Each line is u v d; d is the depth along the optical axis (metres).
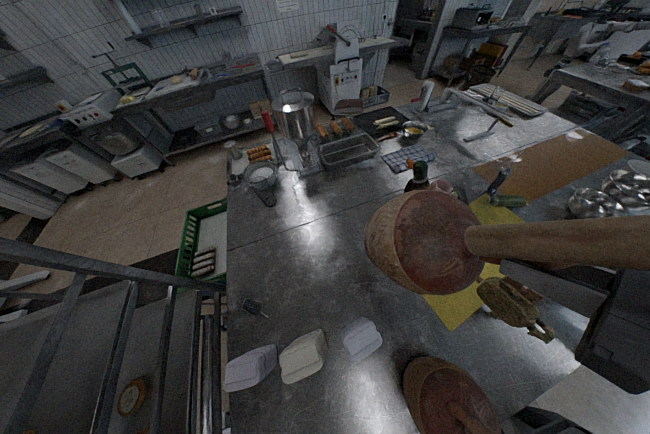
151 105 1.767
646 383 0.072
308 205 0.726
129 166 2.091
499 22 2.500
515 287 0.371
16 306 1.391
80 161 1.933
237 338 0.472
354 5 2.134
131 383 0.426
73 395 0.270
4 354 0.314
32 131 1.604
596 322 0.105
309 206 0.723
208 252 1.068
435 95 2.912
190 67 2.089
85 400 0.266
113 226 1.855
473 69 2.684
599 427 0.727
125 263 1.559
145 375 0.450
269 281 0.558
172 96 1.771
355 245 0.602
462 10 2.359
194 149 2.627
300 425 0.362
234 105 2.636
